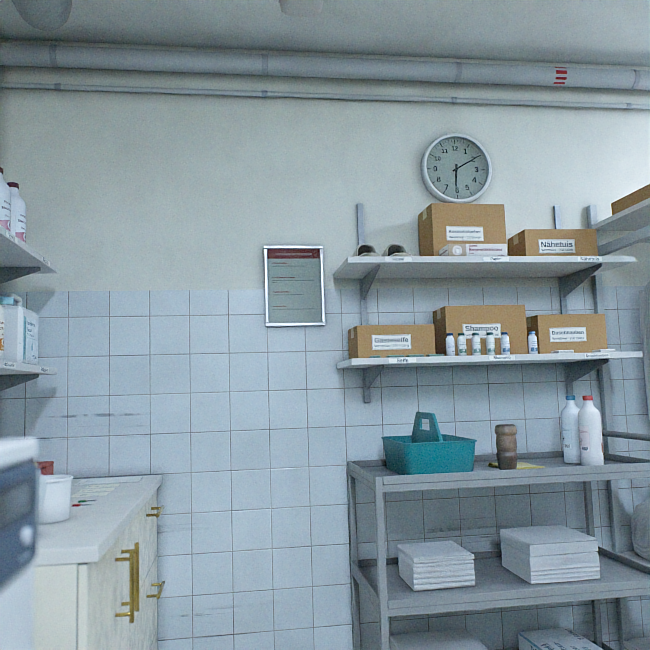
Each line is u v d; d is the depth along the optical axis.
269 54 2.578
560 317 2.528
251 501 2.478
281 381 2.543
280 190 2.624
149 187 2.551
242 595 2.437
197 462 2.465
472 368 2.658
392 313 2.635
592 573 2.210
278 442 2.516
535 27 2.573
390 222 2.675
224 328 2.533
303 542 2.489
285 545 2.478
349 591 2.493
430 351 2.442
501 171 2.770
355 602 2.429
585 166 2.828
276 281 2.572
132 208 2.533
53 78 2.544
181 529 2.431
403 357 2.274
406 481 2.026
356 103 2.710
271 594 2.452
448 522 2.576
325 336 2.586
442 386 2.632
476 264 2.394
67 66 2.487
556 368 2.709
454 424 2.622
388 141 2.712
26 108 2.517
